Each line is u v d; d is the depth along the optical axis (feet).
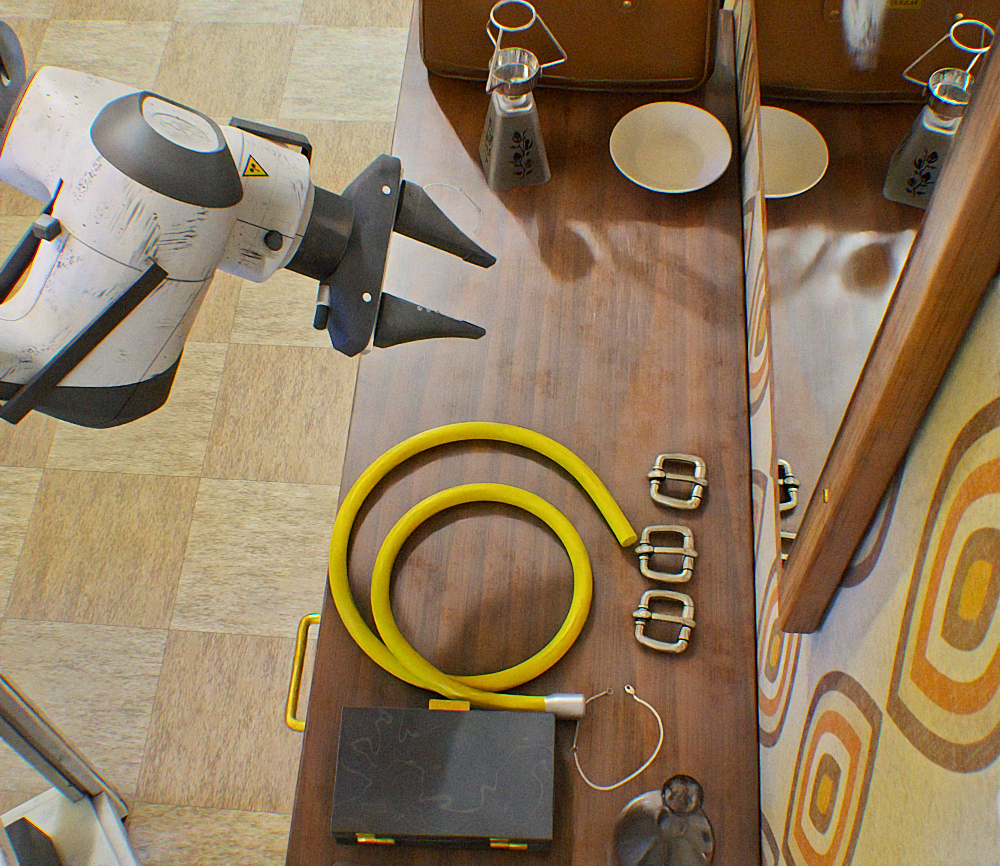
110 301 2.302
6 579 6.333
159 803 5.758
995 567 1.438
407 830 2.781
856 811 2.013
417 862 2.855
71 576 6.333
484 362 3.520
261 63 8.090
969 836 1.467
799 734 2.513
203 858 5.631
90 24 8.321
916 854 1.672
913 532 1.785
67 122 2.367
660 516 3.272
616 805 2.908
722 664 3.070
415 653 3.020
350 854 2.867
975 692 1.481
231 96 7.951
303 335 7.026
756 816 2.887
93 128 2.292
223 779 5.808
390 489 3.330
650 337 3.548
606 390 3.465
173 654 6.116
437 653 3.102
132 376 2.394
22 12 8.402
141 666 6.089
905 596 1.808
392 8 8.314
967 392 1.575
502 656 3.094
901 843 1.747
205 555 6.374
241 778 5.808
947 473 1.641
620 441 3.385
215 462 6.639
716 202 3.785
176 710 5.976
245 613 6.214
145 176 2.224
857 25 1.930
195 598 6.259
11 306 2.382
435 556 3.231
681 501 3.259
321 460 6.630
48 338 2.326
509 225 3.759
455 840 2.800
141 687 6.036
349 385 6.856
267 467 6.617
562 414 3.431
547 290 3.637
